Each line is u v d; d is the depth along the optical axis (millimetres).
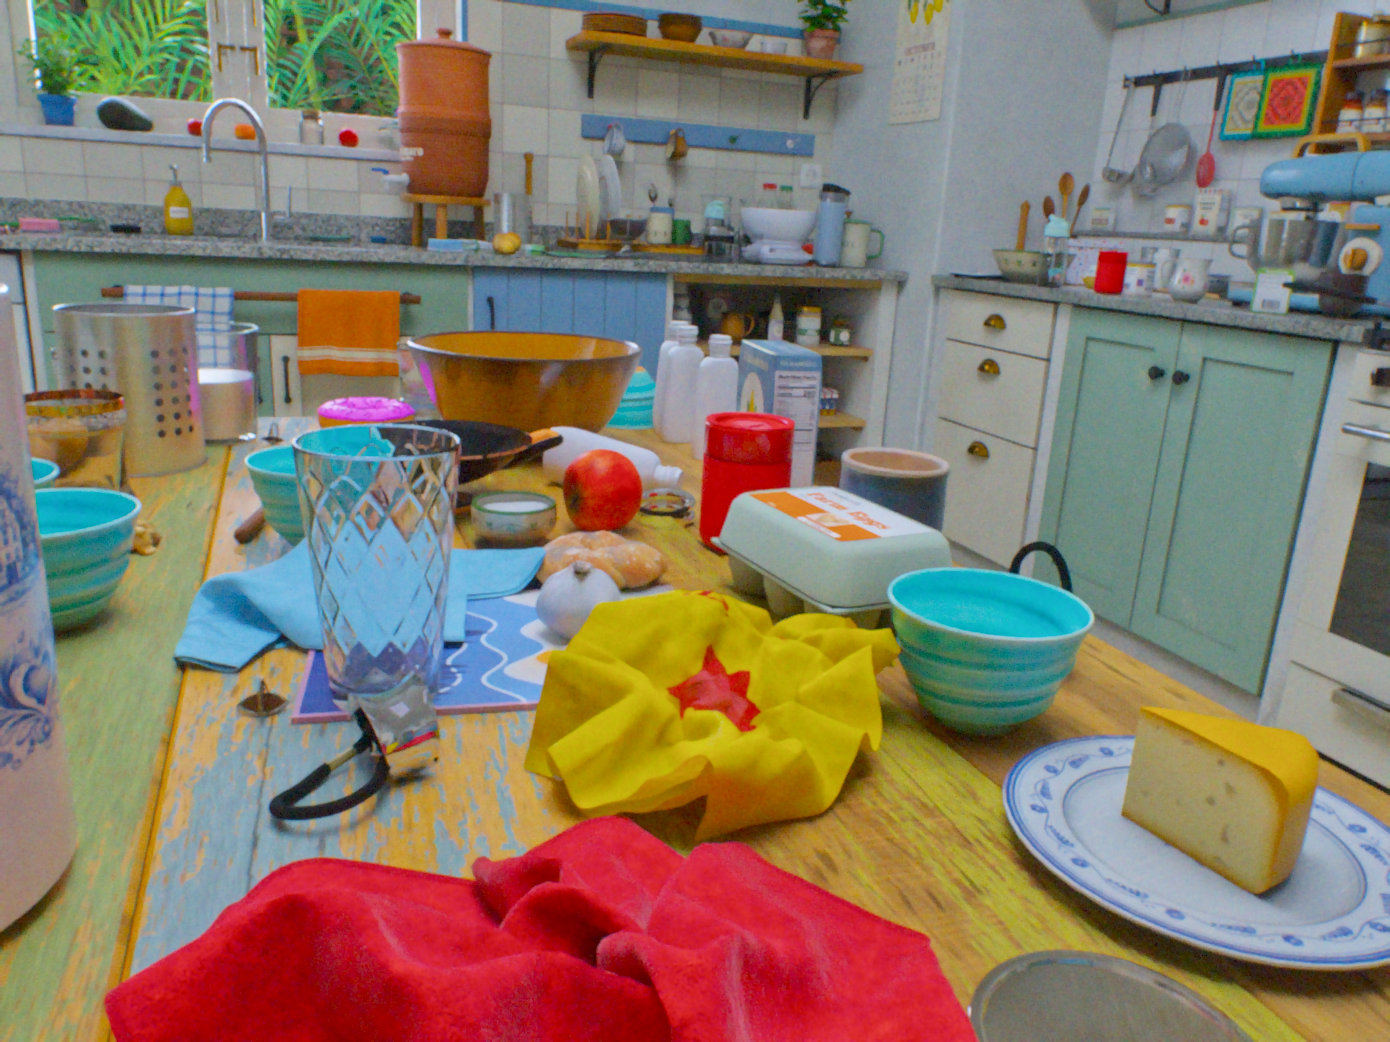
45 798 373
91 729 508
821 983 347
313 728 522
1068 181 3296
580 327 3062
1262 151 2773
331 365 2771
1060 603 572
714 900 359
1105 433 2622
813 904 396
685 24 3300
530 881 372
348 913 311
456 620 645
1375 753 1947
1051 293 2730
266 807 452
